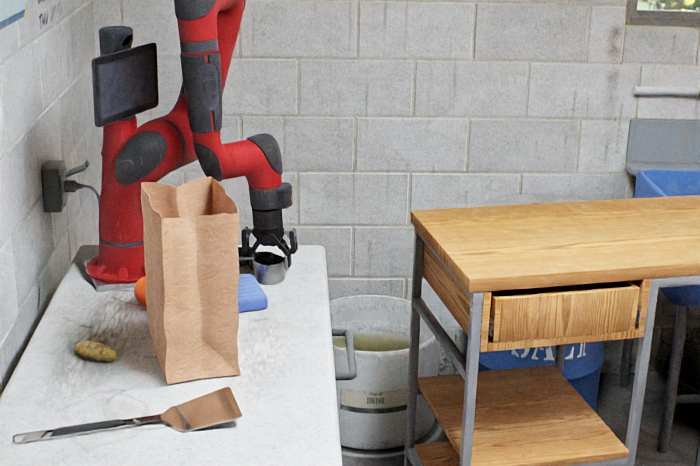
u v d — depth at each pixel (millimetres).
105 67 2418
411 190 3827
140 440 1934
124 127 2521
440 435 3663
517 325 2474
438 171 3811
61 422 1985
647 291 2529
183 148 2564
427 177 3813
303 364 2242
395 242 3892
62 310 2469
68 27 3134
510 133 3774
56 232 3001
